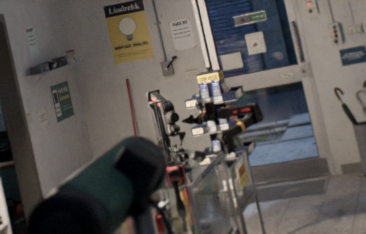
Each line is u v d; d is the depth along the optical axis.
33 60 9.132
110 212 1.166
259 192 9.369
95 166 1.267
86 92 10.129
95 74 10.090
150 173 1.281
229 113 6.074
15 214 10.146
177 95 9.856
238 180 6.544
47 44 9.558
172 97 9.871
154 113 6.410
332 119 9.438
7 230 7.339
